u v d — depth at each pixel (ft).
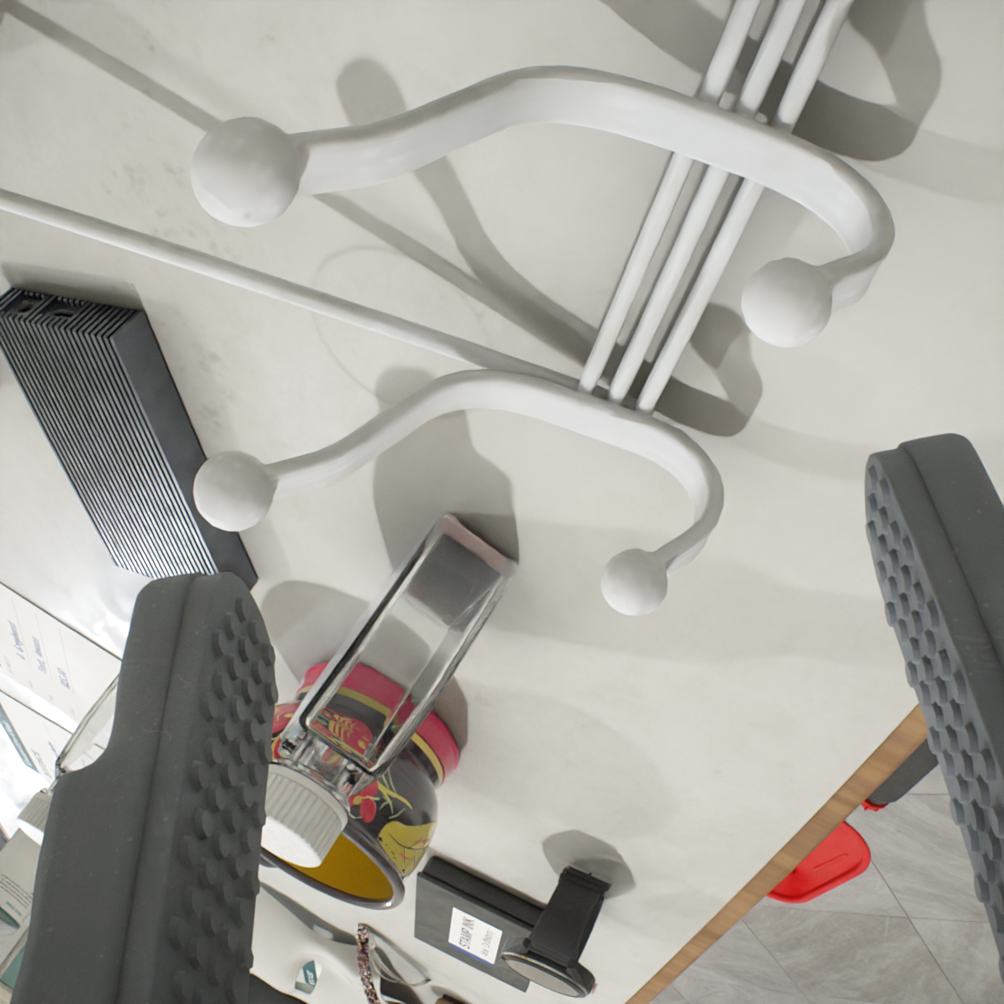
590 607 1.282
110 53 1.012
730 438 1.009
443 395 0.976
